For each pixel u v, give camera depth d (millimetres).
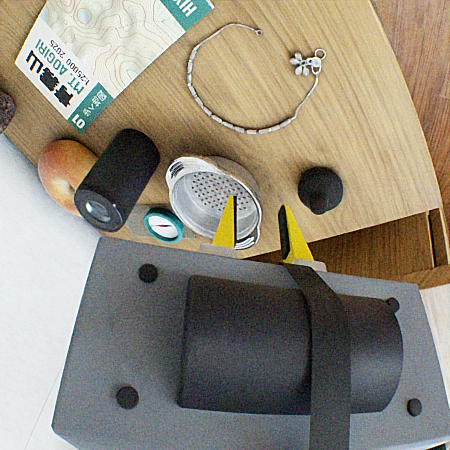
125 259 112
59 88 315
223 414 86
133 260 112
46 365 400
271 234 386
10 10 263
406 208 299
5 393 346
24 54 293
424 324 118
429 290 309
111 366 88
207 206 382
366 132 260
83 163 358
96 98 312
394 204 301
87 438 75
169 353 95
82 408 79
